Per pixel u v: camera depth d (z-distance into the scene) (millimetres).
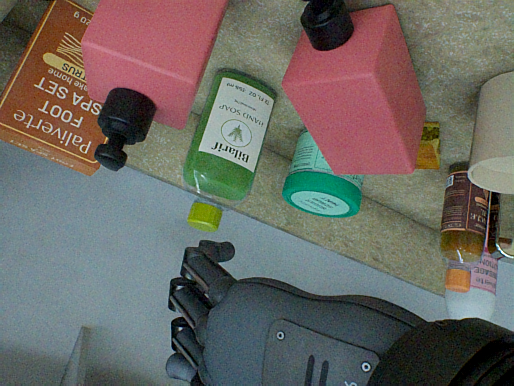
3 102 411
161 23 312
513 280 883
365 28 354
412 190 665
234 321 175
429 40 391
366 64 335
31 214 514
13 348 481
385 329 151
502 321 845
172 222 588
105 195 556
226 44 464
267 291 175
